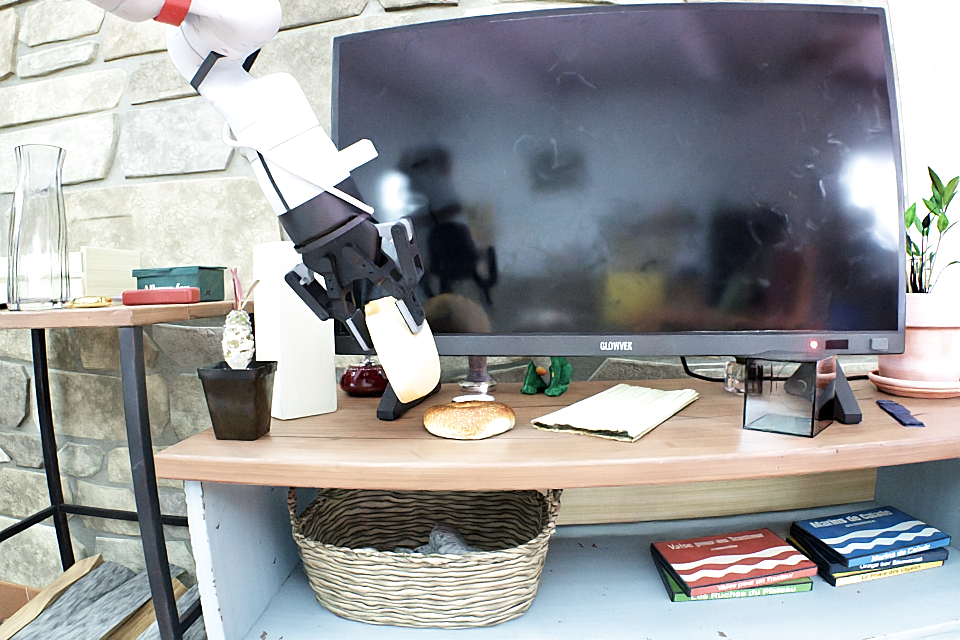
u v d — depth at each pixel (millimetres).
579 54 655
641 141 648
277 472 491
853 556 624
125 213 931
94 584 828
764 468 477
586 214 668
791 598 619
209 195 922
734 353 641
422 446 541
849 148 596
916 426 510
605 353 673
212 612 531
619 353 670
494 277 696
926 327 629
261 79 430
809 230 614
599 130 657
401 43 700
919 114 863
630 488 902
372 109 714
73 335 961
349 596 604
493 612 602
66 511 927
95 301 590
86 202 934
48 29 913
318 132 462
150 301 681
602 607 647
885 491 857
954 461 691
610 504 905
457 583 586
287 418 650
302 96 454
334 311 535
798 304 622
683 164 640
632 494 903
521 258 687
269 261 649
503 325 697
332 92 725
